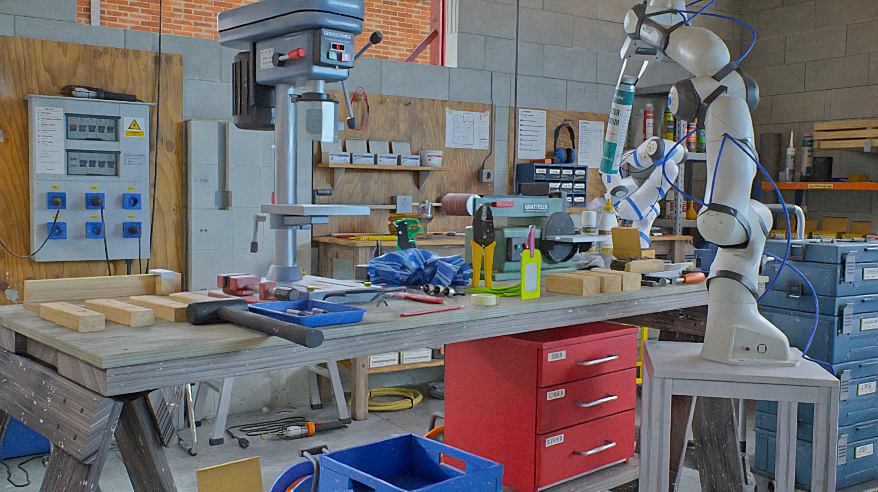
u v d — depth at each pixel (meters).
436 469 2.182
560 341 2.140
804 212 5.556
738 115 1.965
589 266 2.766
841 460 2.753
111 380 1.245
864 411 2.833
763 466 2.946
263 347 1.419
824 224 5.192
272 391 4.155
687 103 2.045
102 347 1.298
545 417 2.119
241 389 4.067
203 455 3.431
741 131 1.962
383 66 4.488
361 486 2.145
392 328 1.603
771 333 1.963
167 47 3.874
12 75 3.526
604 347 2.274
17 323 1.518
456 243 4.188
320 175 4.310
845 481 2.800
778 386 1.833
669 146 4.042
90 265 3.737
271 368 1.432
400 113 4.542
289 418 3.995
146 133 3.686
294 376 4.214
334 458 2.083
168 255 3.918
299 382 4.231
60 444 1.293
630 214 4.140
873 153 5.225
